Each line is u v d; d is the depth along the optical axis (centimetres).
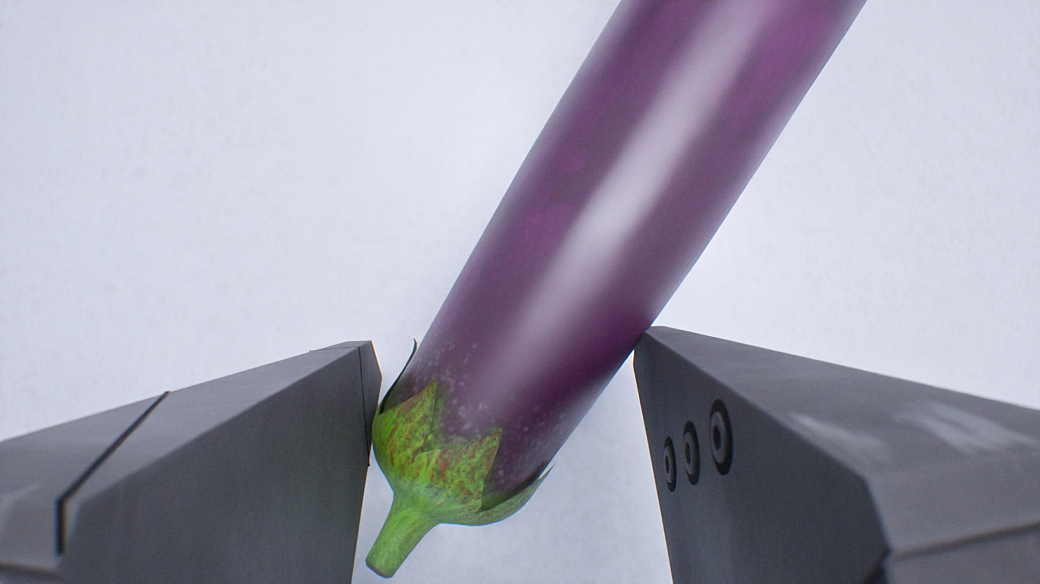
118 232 14.6
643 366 12.0
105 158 14.6
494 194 15.0
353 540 10.4
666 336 11.0
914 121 15.5
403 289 14.8
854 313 15.3
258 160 14.8
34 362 14.4
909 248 15.4
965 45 15.7
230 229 14.7
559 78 15.1
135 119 14.7
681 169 11.1
